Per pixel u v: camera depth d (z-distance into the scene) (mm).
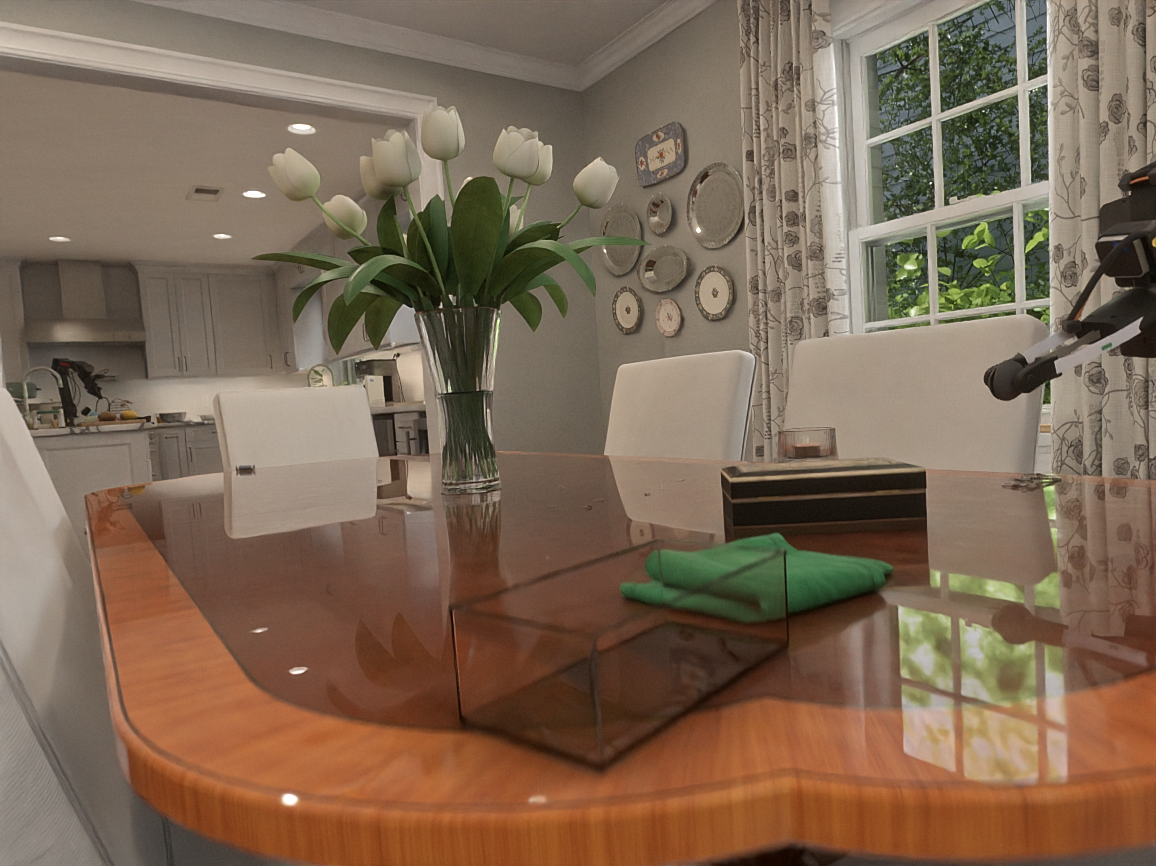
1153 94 1670
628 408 1978
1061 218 1852
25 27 2438
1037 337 1165
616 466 1405
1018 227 2114
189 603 554
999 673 327
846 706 304
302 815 256
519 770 270
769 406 2679
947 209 2272
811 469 661
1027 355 764
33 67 2524
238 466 1984
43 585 670
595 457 1648
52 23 2500
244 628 478
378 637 440
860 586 450
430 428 3369
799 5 2478
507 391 3478
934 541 595
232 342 7600
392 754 289
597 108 3586
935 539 602
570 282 3663
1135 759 248
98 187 4875
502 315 3458
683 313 3220
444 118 932
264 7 2827
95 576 683
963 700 302
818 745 273
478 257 1046
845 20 2437
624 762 270
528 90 3517
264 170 4768
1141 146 1704
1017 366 720
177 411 7608
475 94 3366
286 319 7562
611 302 3633
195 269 7397
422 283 1077
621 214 3480
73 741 542
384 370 5576
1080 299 754
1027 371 708
